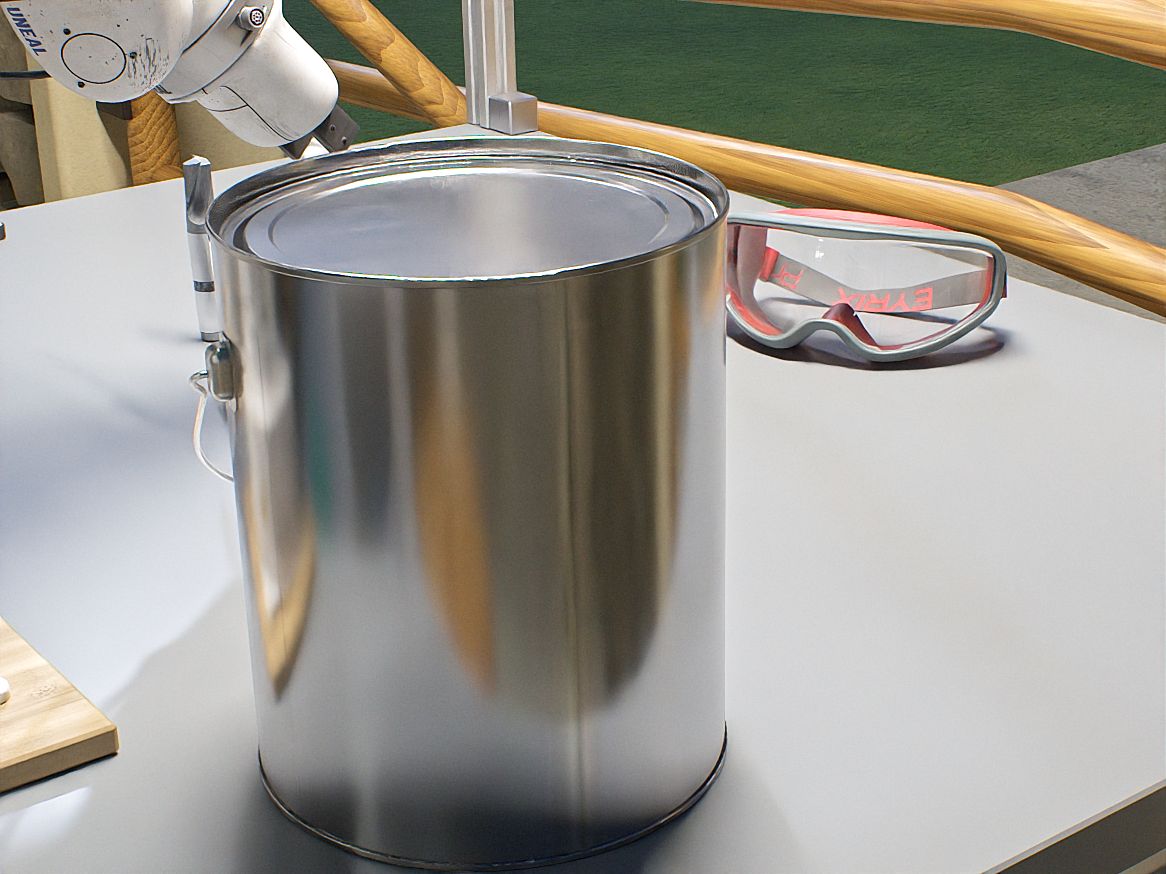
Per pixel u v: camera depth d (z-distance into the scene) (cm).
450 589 61.4
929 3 136.1
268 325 60.7
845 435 98.7
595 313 59.2
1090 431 98.5
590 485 61.1
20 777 70.4
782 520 89.7
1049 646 78.4
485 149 73.1
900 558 85.9
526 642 62.3
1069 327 112.6
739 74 565.3
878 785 69.5
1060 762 70.6
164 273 125.6
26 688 74.7
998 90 539.8
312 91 96.5
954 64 571.2
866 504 91.1
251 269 60.5
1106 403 101.9
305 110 96.7
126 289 122.8
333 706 64.5
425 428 59.5
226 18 92.9
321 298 58.9
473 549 60.9
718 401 65.3
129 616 82.5
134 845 67.1
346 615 62.8
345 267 61.4
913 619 80.7
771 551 86.8
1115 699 74.5
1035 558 85.6
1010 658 77.6
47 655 79.6
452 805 64.4
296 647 64.8
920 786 69.4
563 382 59.5
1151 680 75.8
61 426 102.1
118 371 109.4
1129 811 68.5
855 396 103.6
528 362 58.9
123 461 97.7
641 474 62.1
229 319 62.8
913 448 97.0
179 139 254.8
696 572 65.7
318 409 60.5
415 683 62.9
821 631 80.0
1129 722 73.0
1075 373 105.9
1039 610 81.2
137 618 82.3
